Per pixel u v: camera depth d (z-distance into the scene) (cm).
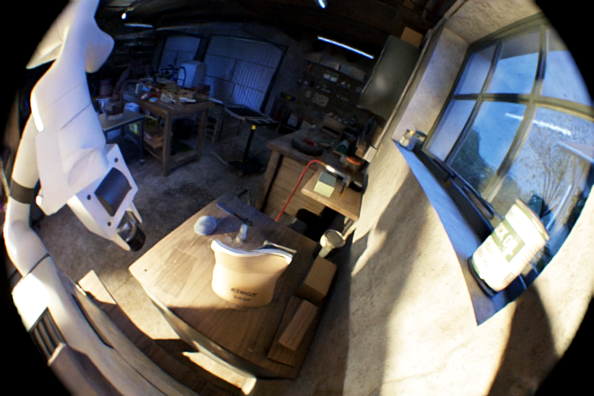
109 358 7.5
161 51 469.3
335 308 42.8
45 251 10.3
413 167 46.6
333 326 36.8
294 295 51.4
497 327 6.5
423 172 48.6
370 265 39.1
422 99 70.8
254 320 41.1
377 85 100.2
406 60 86.1
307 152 137.9
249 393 52.6
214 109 296.3
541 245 8.0
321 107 438.1
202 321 35.3
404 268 25.9
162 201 160.2
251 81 458.9
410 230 30.4
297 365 34.4
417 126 77.4
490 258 13.1
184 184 191.9
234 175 242.3
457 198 39.3
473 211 31.3
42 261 7.0
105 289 30.7
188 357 73.8
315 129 215.1
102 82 168.4
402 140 74.2
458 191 39.9
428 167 64.2
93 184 11.9
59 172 6.1
